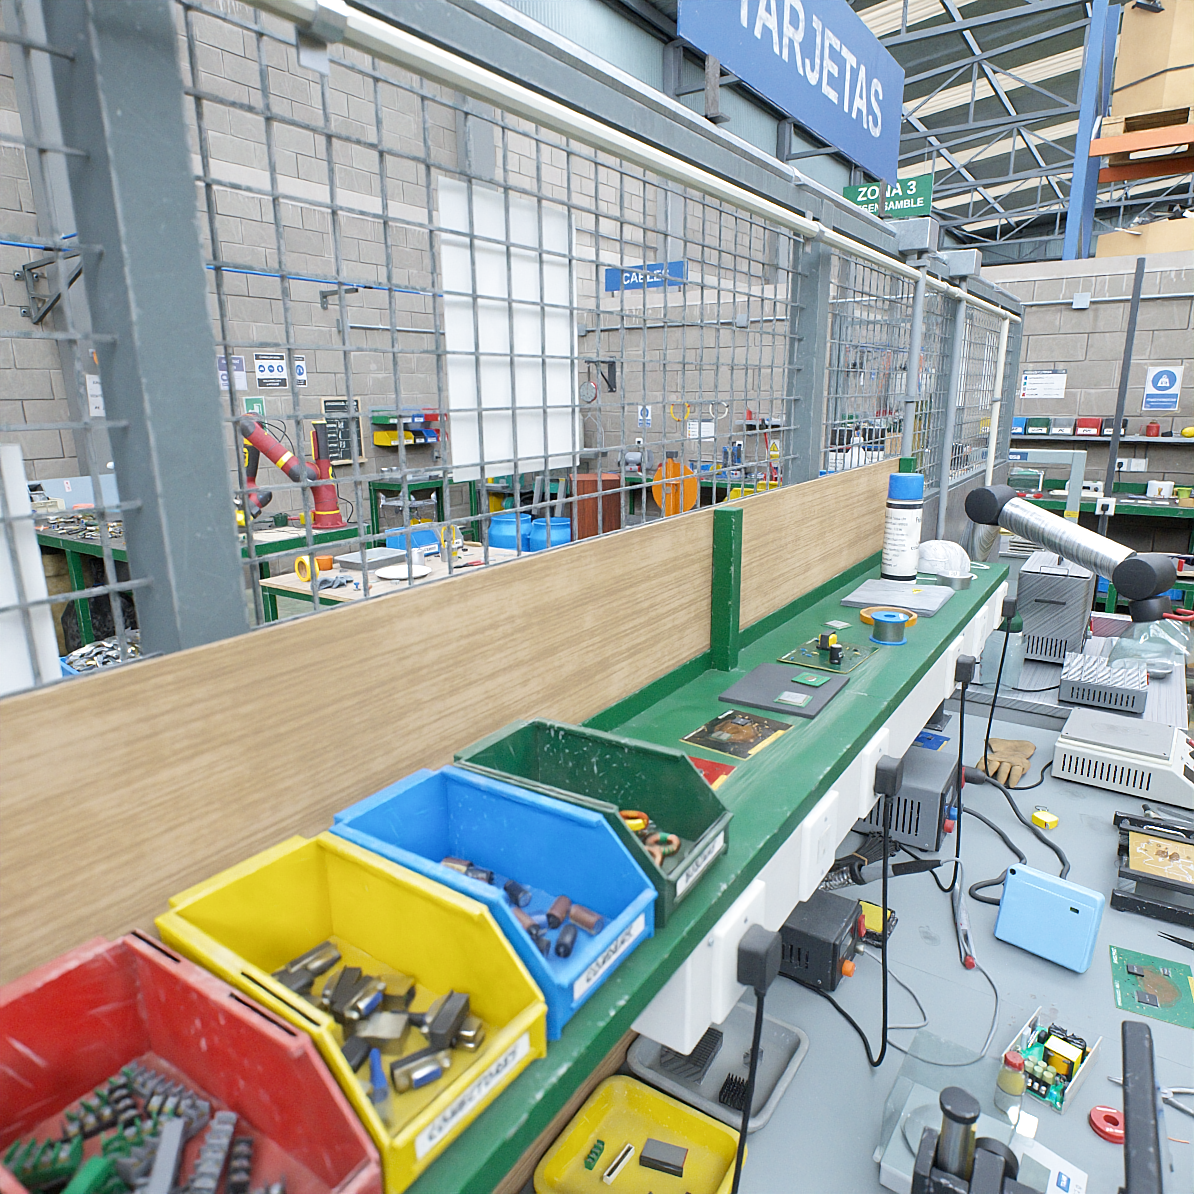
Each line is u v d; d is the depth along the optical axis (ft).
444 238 2.335
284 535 14.929
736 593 3.581
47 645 1.616
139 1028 1.510
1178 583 13.367
